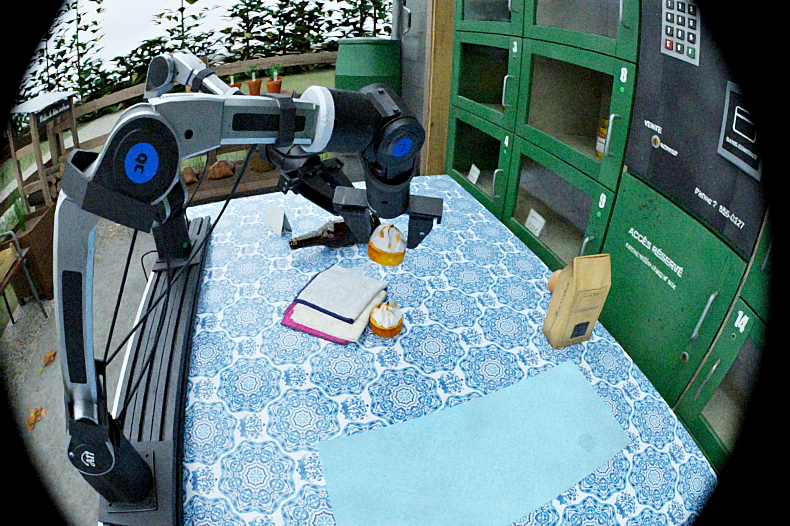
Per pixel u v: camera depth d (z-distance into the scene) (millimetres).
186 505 361
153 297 658
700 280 494
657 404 481
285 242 909
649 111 559
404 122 337
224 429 475
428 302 733
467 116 1317
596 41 645
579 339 617
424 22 2428
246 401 522
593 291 561
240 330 650
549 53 819
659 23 448
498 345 634
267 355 605
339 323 656
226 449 447
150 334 563
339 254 869
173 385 480
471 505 391
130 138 184
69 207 182
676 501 316
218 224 987
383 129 340
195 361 577
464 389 556
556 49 788
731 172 382
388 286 773
